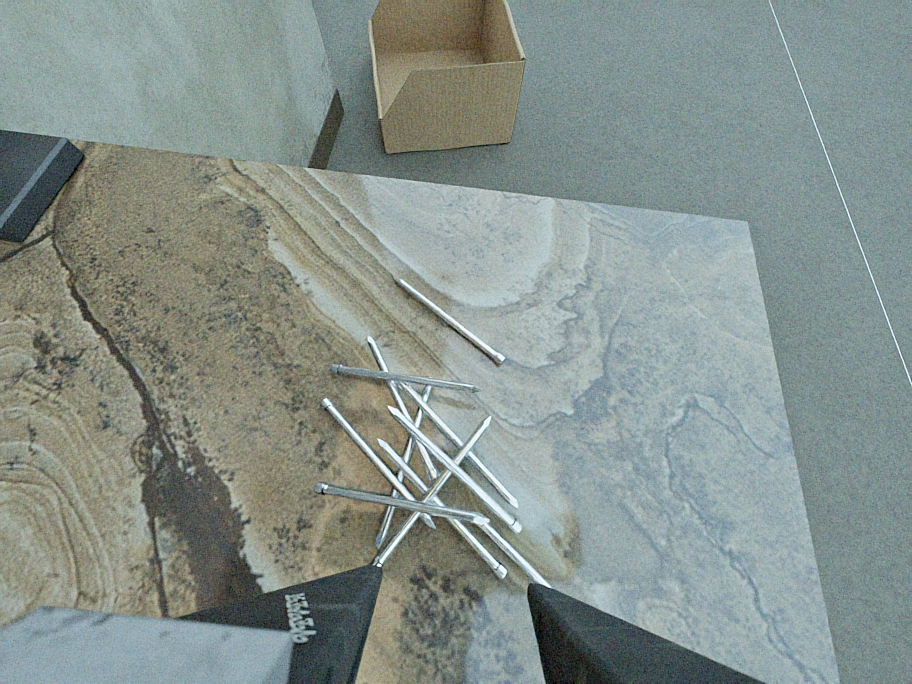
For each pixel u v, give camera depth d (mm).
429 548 127
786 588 124
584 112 1490
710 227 181
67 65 503
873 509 939
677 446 141
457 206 185
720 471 138
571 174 1362
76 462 136
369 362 153
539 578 121
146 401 145
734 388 150
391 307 162
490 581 124
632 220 183
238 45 830
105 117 560
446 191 188
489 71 1150
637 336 159
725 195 1332
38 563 124
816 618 121
